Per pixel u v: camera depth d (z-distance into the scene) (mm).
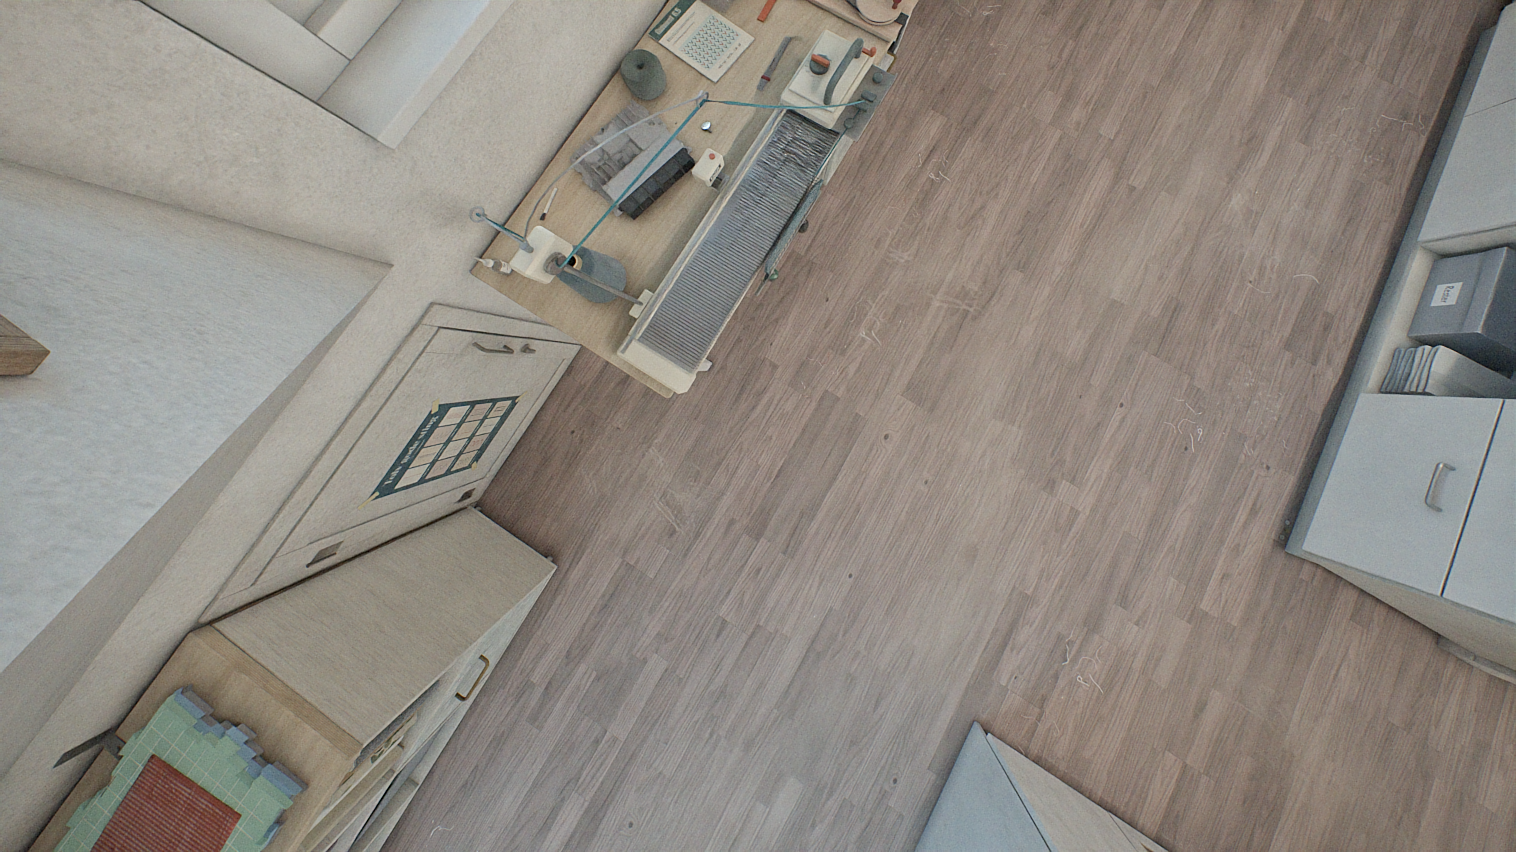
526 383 1419
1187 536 1510
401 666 928
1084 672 1443
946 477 1551
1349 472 1401
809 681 1448
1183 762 1398
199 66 455
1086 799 1315
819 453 1569
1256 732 1409
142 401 238
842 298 1664
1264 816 1371
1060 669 1446
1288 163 1735
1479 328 1364
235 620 840
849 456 1567
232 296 386
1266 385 1592
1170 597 1478
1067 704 1428
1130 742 1408
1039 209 1715
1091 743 1409
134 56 416
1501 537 1079
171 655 794
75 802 743
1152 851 1251
